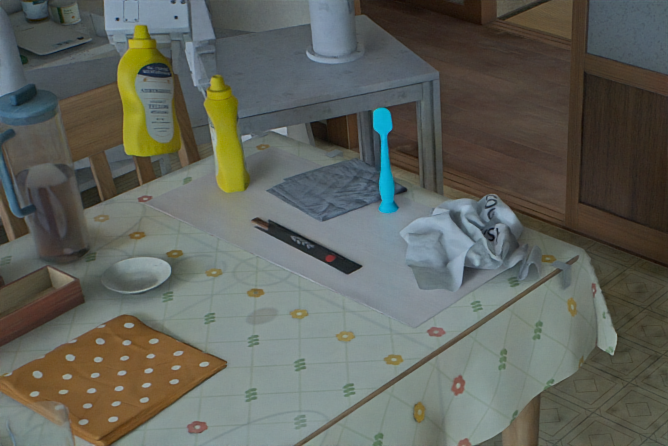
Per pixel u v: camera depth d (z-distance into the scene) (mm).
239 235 1892
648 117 3037
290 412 1517
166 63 1795
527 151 3801
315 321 1690
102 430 1473
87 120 2041
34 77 2403
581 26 3019
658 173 3103
